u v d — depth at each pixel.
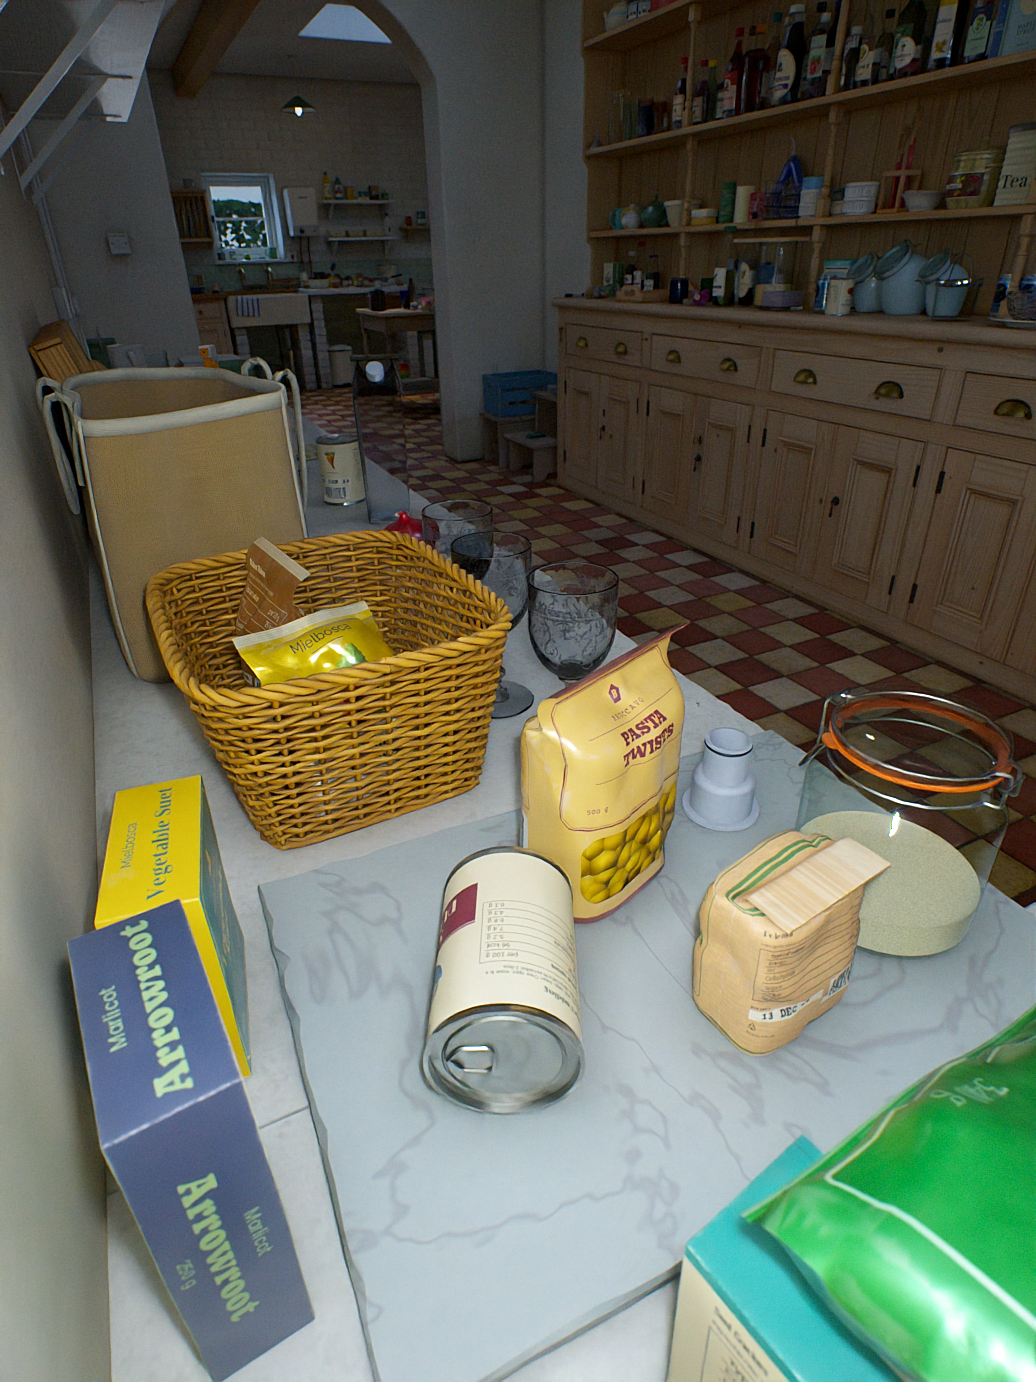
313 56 6.361
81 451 0.709
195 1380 0.308
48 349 1.079
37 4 1.423
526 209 4.470
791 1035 0.404
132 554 0.737
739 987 0.389
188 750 0.705
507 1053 0.364
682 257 3.311
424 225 7.983
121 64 1.869
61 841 0.475
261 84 6.987
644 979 0.450
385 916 0.498
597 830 0.447
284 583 0.621
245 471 0.755
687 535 3.472
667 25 3.168
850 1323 0.193
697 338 3.114
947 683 2.338
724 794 0.553
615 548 3.466
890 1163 0.213
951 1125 0.215
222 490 0.755
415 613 0.745
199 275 7.118
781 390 2.789
